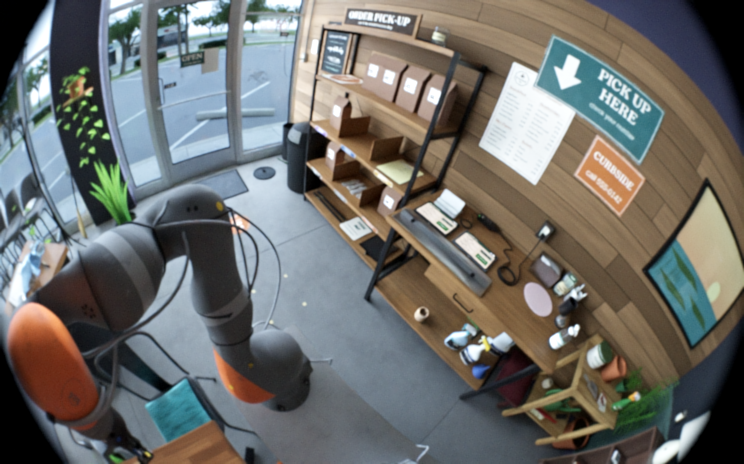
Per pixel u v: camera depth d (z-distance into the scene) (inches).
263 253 78.58
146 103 58.69
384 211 74.40
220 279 15.86
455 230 53.03
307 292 72.41
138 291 8.20
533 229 49.45
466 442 45.38
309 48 87.22
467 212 59.45
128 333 7.42
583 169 36.05
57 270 17.27
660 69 13.28
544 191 44.71
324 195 100.41
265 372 18.41
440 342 58.89
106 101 42.74
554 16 26.59
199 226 13.97
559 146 38.77
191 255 14.37
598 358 33.76
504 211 54.18
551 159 41.16
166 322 50.67
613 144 29.03
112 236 7.77
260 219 89.19
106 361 28.11
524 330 36.65
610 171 31.24
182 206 13.35
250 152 112.03
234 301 17.10
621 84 22.67
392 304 65.02
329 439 26.07
